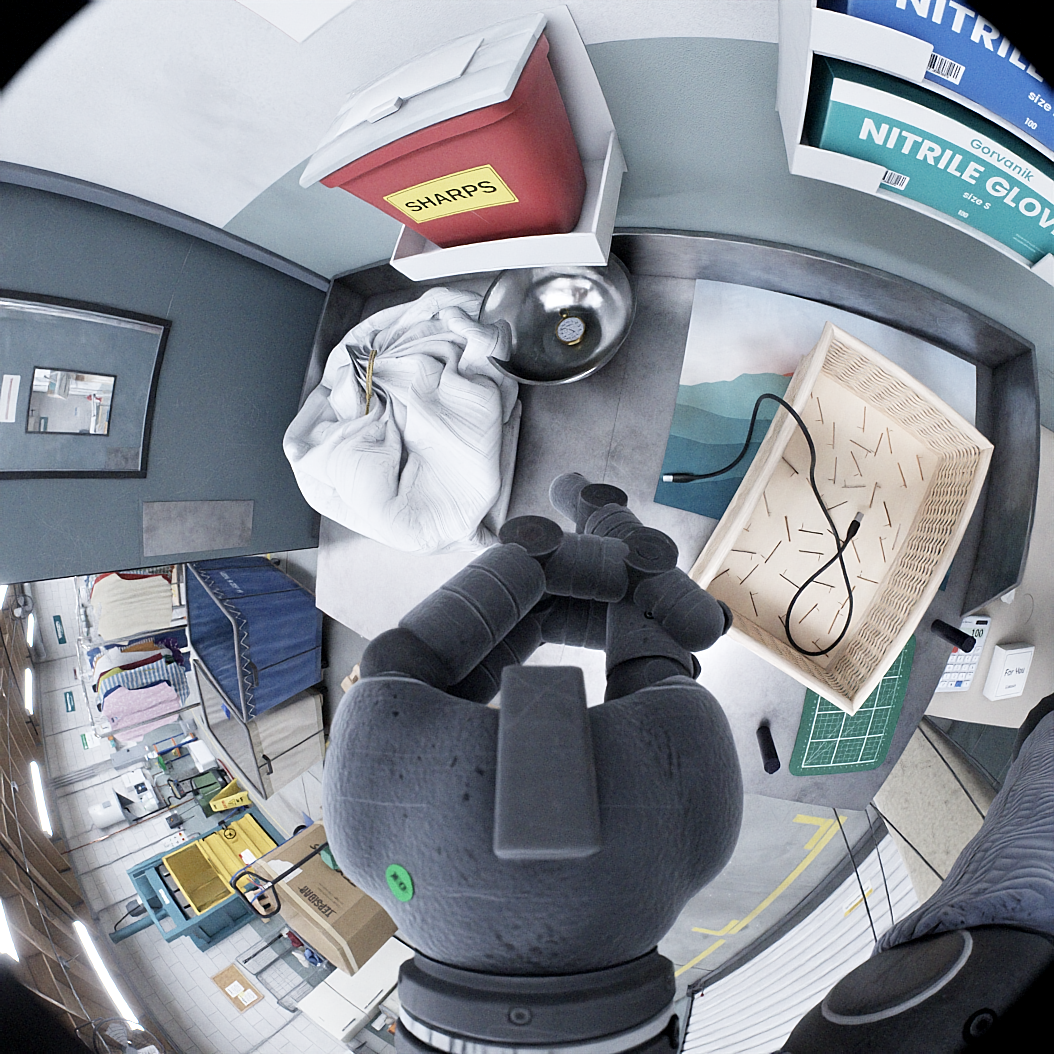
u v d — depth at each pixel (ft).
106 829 6.308
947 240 0.459
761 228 0.940
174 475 1.667
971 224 0.240
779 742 1.346
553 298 1.643
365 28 0.316
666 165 0.802
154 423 1.453
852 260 0.850
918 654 1.049
